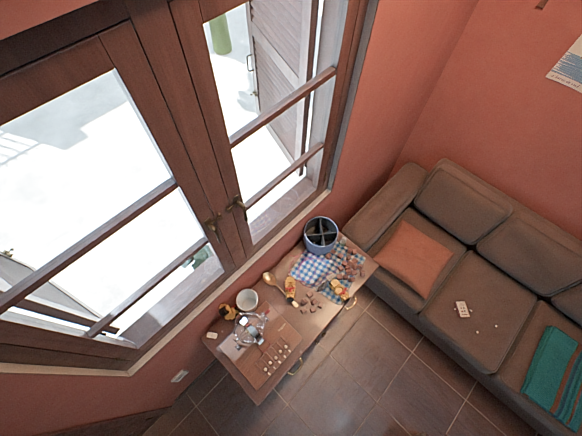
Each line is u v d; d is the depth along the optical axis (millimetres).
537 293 1865
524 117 1547
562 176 1599
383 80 1140
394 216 1992
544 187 1701
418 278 1838
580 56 1254
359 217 1946
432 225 2143
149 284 914
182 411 1949
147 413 1610
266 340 1398
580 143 1449
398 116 1603
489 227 1834
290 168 1131
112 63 437
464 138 1852
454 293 1909
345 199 1910
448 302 1884
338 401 1990
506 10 1328
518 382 1683
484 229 1857
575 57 1266
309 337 1422
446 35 1347
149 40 453
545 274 1730
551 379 1658
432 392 2023
